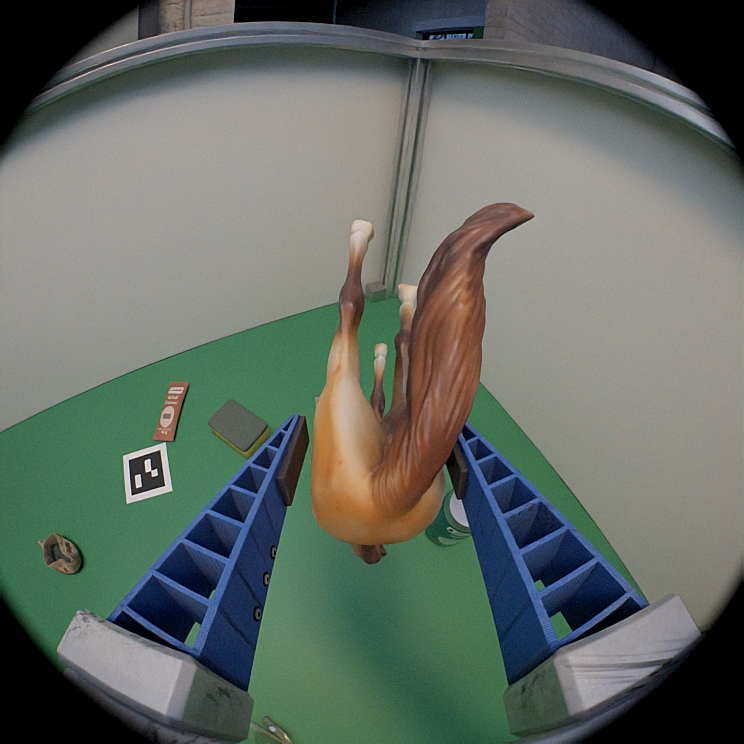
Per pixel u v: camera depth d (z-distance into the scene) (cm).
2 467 34.6
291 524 42.5
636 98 15.3
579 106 23.7
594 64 16.2
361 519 9.0
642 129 18.4
